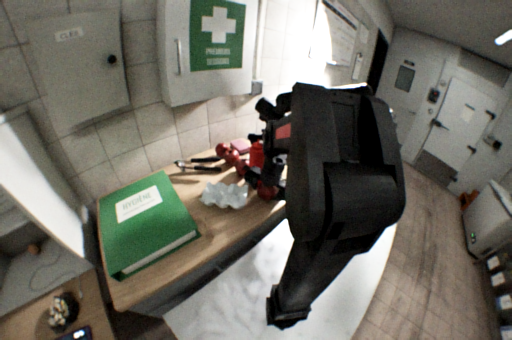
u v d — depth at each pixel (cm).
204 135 74.0
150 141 56.2
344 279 37.9
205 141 76.1
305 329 27.7
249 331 26.9
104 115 38.2
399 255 124.2
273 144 29.9
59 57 15.9
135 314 69.1
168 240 36.3
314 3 68.1
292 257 16.8
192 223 41.6
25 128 15.6
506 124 97.2
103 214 37.1
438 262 109.8
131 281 29.0
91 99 28.4
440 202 189.0
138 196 45.6
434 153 225.3
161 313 38.5
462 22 69.1
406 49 192.8
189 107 61.4
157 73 45.0
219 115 74.1
